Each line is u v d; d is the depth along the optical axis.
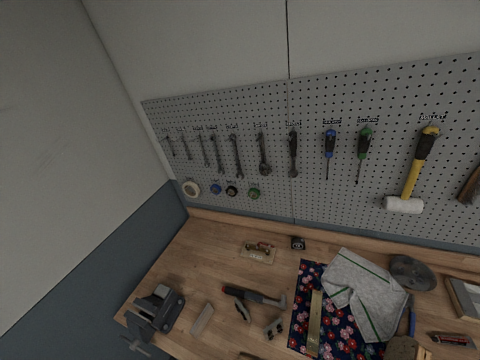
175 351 0.764
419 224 0.739
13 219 0.634
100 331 0.922
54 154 0.716
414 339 0.606
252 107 0.717
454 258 0.773
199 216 1.353
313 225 0.998
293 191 0.883
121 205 0.970
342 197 0.800
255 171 0.899
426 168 0.614
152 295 0.872
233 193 1.028
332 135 0.634
